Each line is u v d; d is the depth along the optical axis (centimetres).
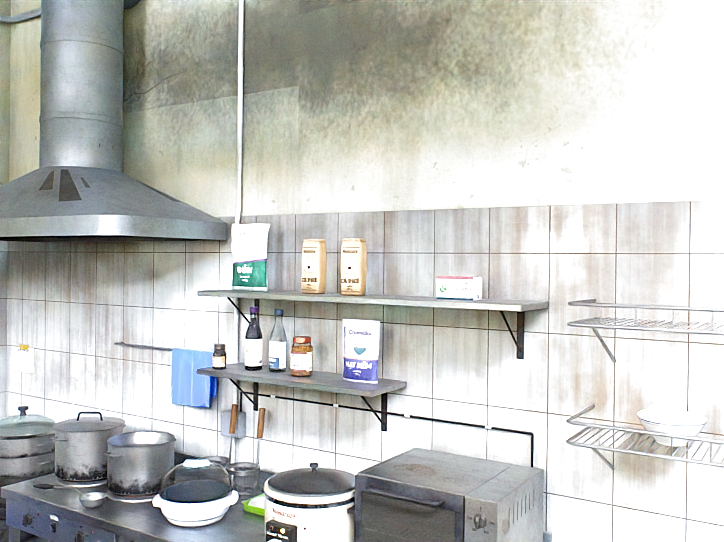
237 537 235.0
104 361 337.8
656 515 205.1
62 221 256.2
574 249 218.0
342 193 265.7
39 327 365.7
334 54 267.6
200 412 303.6
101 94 299.8
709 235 197.9
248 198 290.7
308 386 242.5
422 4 247.6
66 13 294.1
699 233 199.3
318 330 270.2
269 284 283.3
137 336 325.3
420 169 248.0
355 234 261.3
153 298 319.6
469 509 191.9
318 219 270.4
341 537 215.6
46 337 362.4
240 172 290.9
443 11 243.2
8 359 380.5
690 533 200.2
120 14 309.5
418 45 248.4
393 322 252.5
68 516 260.2
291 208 278.7
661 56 205.7
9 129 382.3
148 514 255.3
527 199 227.2
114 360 333.9
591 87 216.4
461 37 239.6
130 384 327.7
